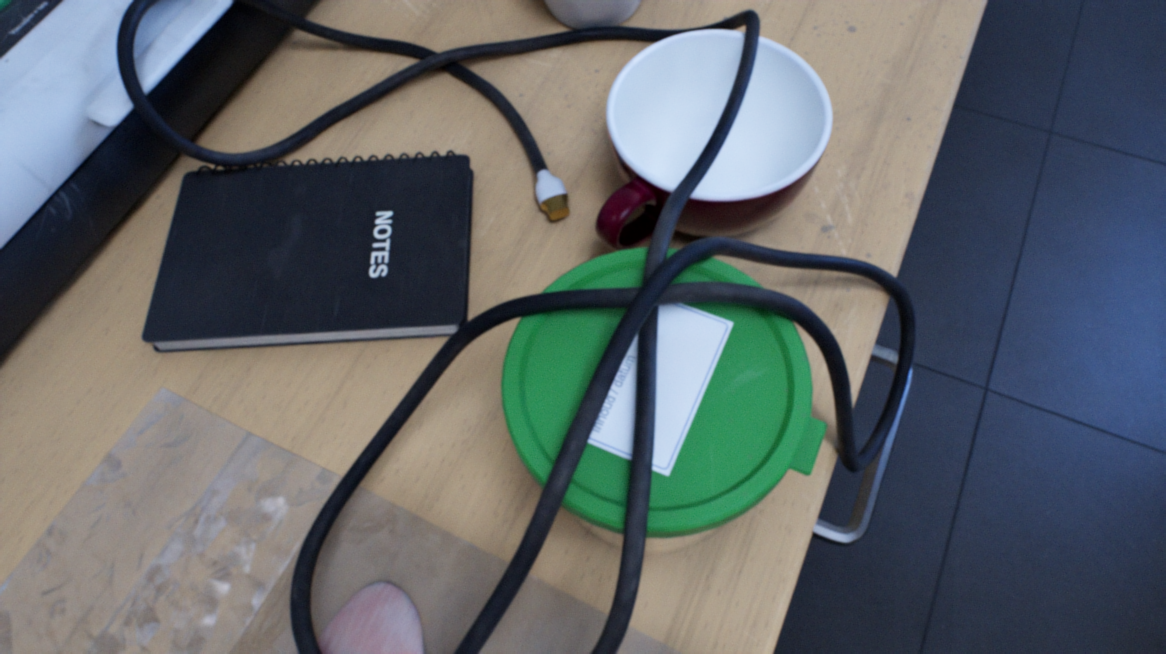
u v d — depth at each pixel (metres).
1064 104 1.583
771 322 0.270
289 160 0.417
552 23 0.457
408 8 0.469
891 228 0.380
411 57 0.449
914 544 1.191
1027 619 1.135
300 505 0.328
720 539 0.314
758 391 0.260
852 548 1.193
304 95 0.439
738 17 0.390
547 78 0.437
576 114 0.423
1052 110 1.577
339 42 0.445
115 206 0.386
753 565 0.308
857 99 0.419
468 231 0.388
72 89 0.347
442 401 0.348
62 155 0.350
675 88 0.391
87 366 0.364
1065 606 1.141
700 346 0.268
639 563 0.232
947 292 1.393
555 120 0.422
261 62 0.453
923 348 1.344
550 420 0.258
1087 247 1.423
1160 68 1.617
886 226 0.380
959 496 1.223
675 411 0.257
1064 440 1.257
